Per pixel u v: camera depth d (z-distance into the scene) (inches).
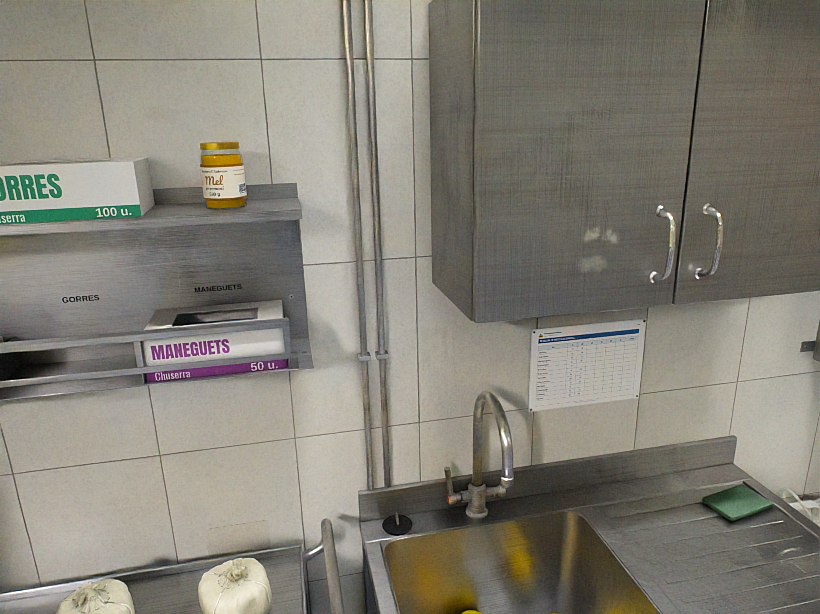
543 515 57.15
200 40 42.83
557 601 60.21
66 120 42.45
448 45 41.25
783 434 65.91
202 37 42.80
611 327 56.91
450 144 42.81
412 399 54.75
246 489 53.73
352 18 44.57
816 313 62.07
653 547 52.78
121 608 44.61
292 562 53.32
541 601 59.80
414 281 51.54
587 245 40.99
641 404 60.53
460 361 54.70
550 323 55.60
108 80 42.30
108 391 48.56
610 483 61.67
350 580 58.99
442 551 55.70
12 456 48.38
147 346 41.83
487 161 37.79
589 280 41.80
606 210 40.55
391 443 55.59
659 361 59.50
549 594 59.80
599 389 58.64
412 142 48.13
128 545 52.81
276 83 44.72
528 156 38.28
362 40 45.15
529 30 36.04
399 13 45.17
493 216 38.92
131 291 46.61
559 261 40.88
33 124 42.08
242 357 43.22
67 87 41.88
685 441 63.17
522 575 58.45
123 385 42.21
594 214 40.44
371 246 49.84
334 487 55.62
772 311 60.76
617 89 38.28
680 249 42.72
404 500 56.94
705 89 39.59
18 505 49.64
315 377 52.09
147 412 49.76
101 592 45.62
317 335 51.04
